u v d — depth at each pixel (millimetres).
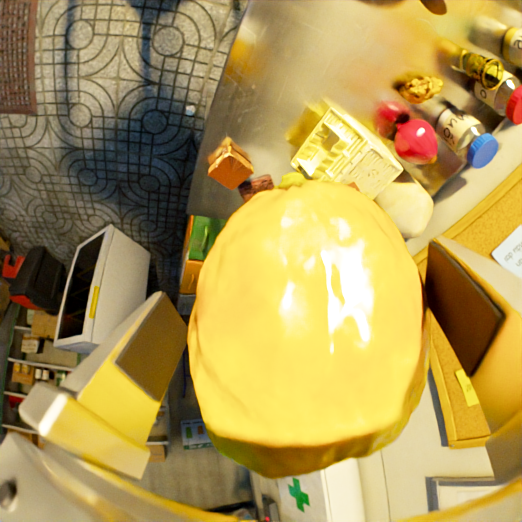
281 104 267
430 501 234
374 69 218
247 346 51
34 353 1964
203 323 60
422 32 156
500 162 242
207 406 63
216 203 416
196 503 1761
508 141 217
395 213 355
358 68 219
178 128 963
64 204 1171
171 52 643
